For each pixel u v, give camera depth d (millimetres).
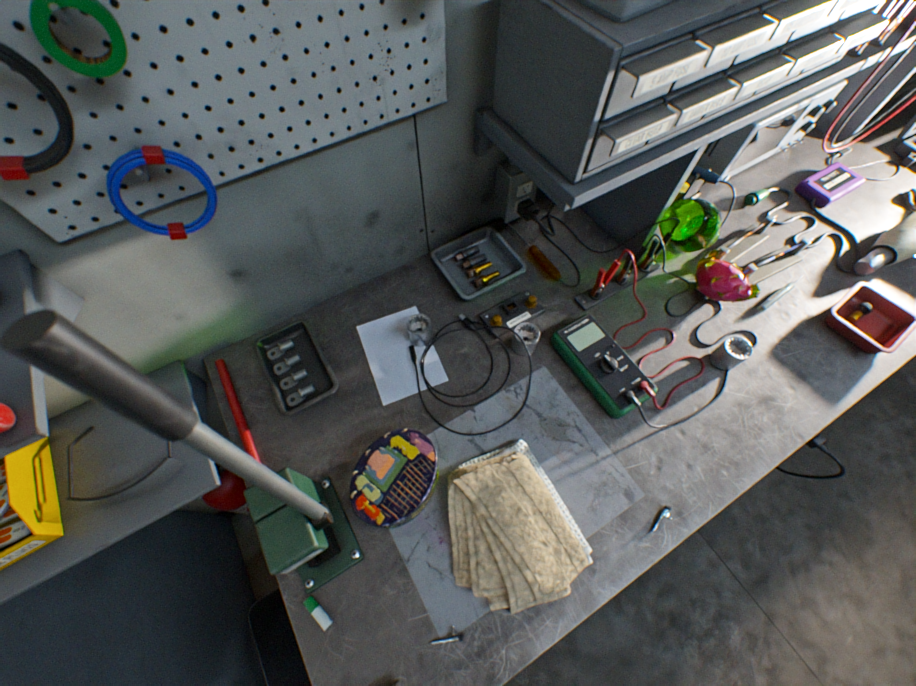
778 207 915
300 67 459
